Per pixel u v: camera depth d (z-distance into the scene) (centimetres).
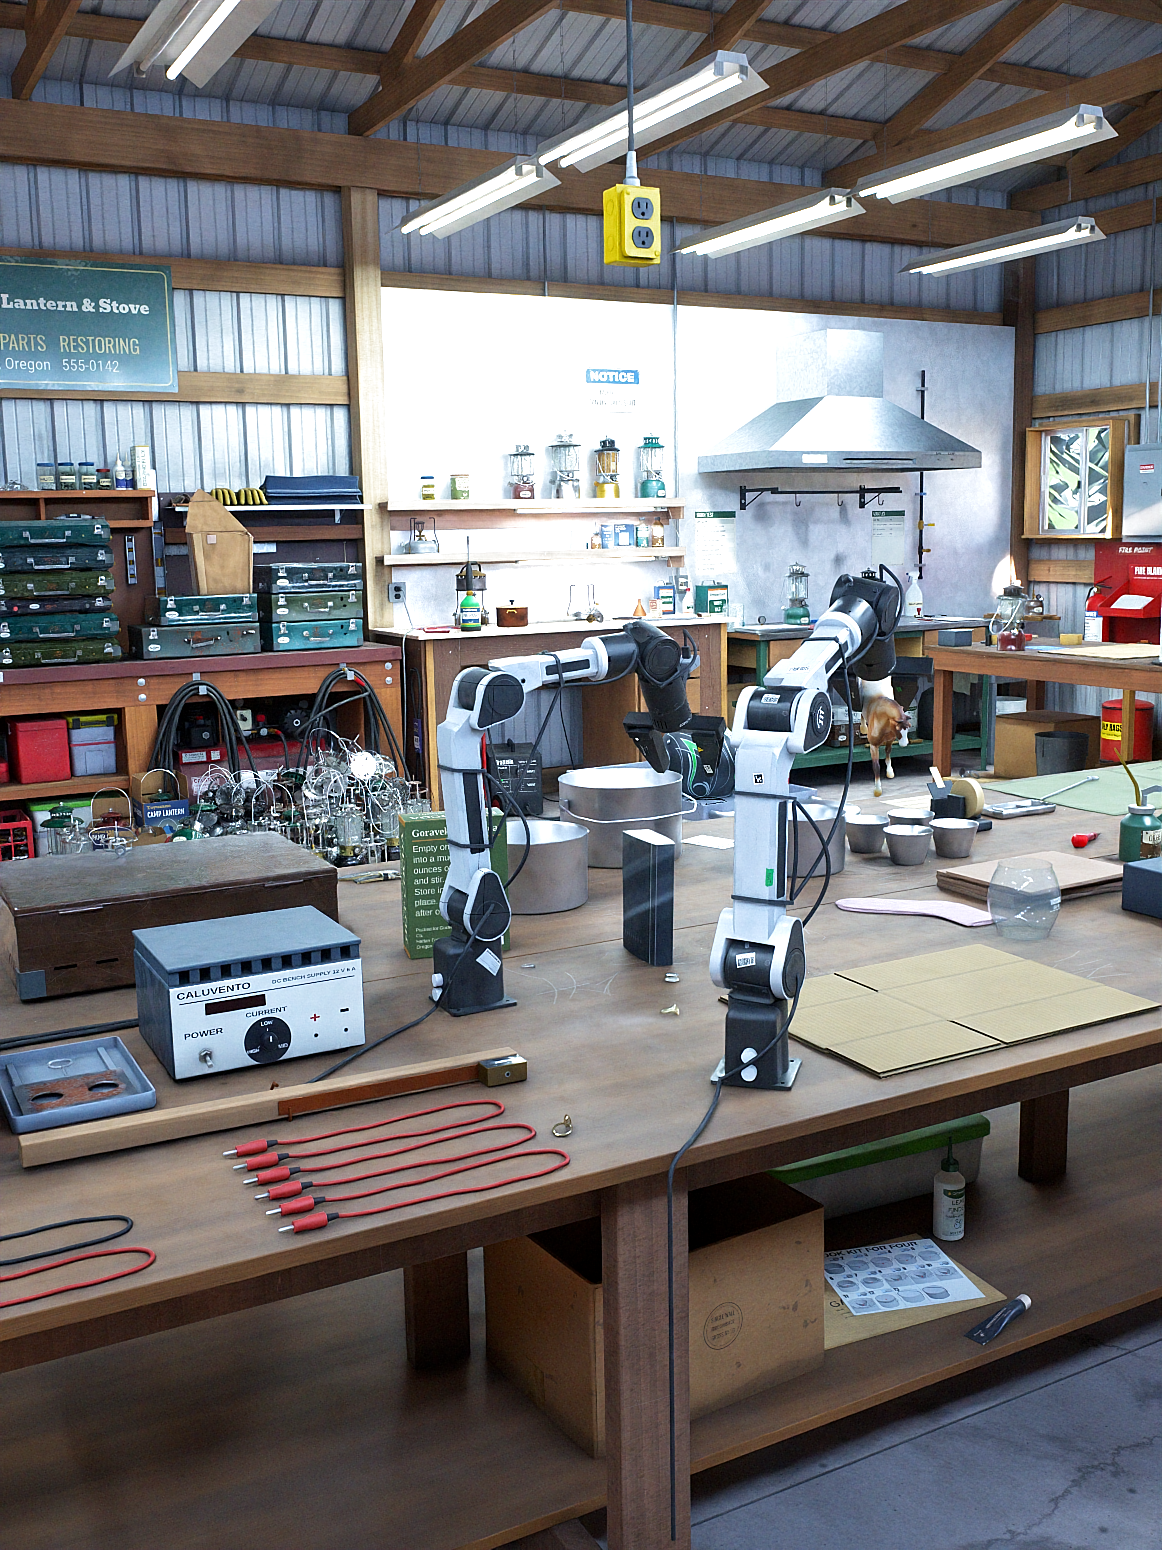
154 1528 180.7
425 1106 159.6
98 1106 157.4
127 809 648.5
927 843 266.6
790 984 162.7
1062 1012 183.4
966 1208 261.4
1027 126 532.1
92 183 683.0
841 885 253.4
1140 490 866.5
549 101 755.8
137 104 687.7
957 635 705.9
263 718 708.4
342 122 734.3
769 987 162.6
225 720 673.6
